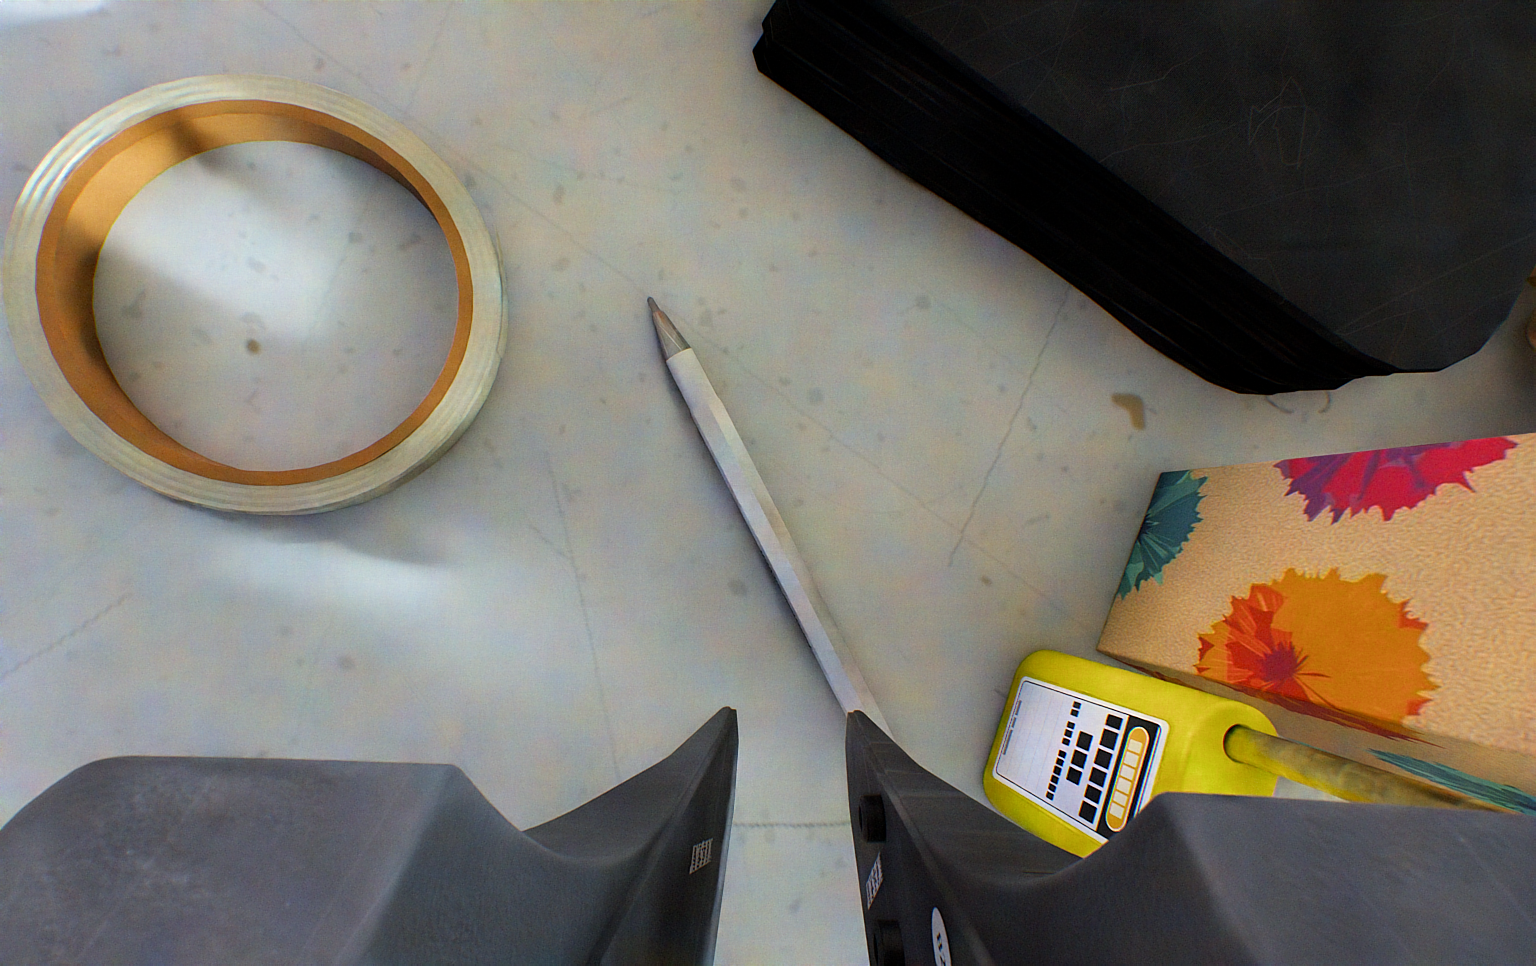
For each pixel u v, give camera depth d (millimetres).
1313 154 159
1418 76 164
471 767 161
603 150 171
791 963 171
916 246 183
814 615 167
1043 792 158
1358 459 143
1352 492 141
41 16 152
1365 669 125
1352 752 171
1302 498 150
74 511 150
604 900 55
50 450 149
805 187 179
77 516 150
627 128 172
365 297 161
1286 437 200
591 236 170
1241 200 156
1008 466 186
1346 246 160
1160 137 153
